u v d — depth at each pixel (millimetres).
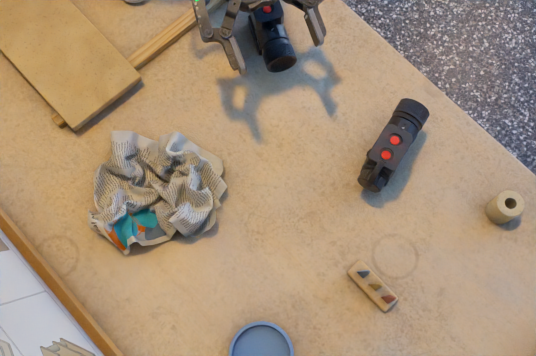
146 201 757
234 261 753
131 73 800
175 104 814
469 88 1698
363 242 760
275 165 789
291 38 843
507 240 761
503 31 1749
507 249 758
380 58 834
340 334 727
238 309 736
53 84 795
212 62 832
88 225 737
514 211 730
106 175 763
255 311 735
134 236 734
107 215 735
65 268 750
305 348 723
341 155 793
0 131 802
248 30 846
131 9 855
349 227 765
